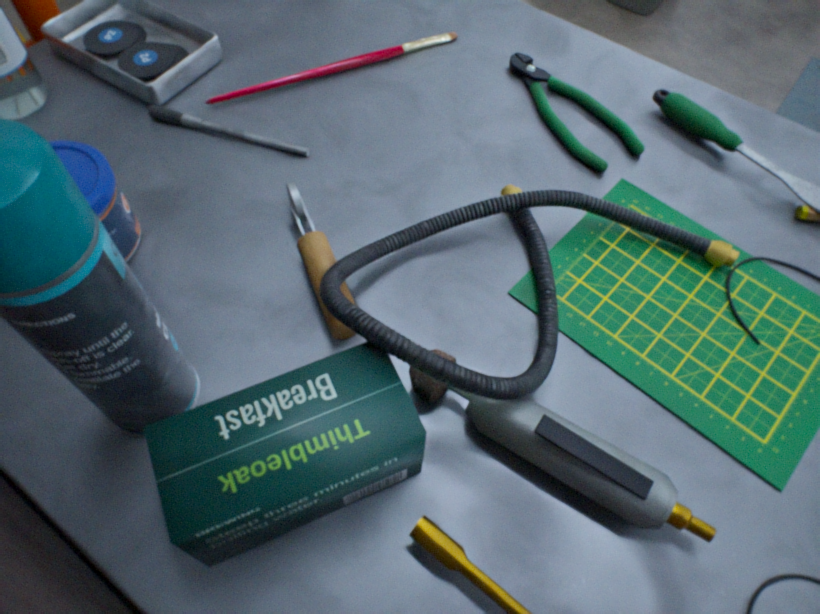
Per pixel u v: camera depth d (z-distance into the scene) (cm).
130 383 37.1
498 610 38.3
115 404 38.6
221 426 35.9
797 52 214.6
